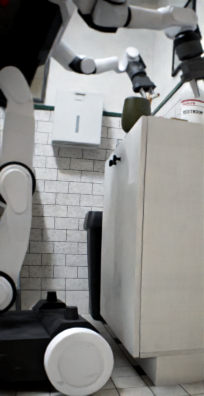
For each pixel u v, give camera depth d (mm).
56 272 2150
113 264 1395
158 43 2194
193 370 1146
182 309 1120
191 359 1142
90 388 990
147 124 1055
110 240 1472
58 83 2084
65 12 1042
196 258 1129
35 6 983
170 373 1117
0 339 920
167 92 1971
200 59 1074
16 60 1068
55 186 2121
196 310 1137
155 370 1112
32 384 1036
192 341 1138
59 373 954
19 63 1087
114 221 1397
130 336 1108
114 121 2231
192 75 1067
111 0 857
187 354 1134
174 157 1086
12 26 970
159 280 1088
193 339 1139
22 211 1048
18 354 941
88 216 1955
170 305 1105
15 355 937
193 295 1131
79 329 988
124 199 1230
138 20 936
